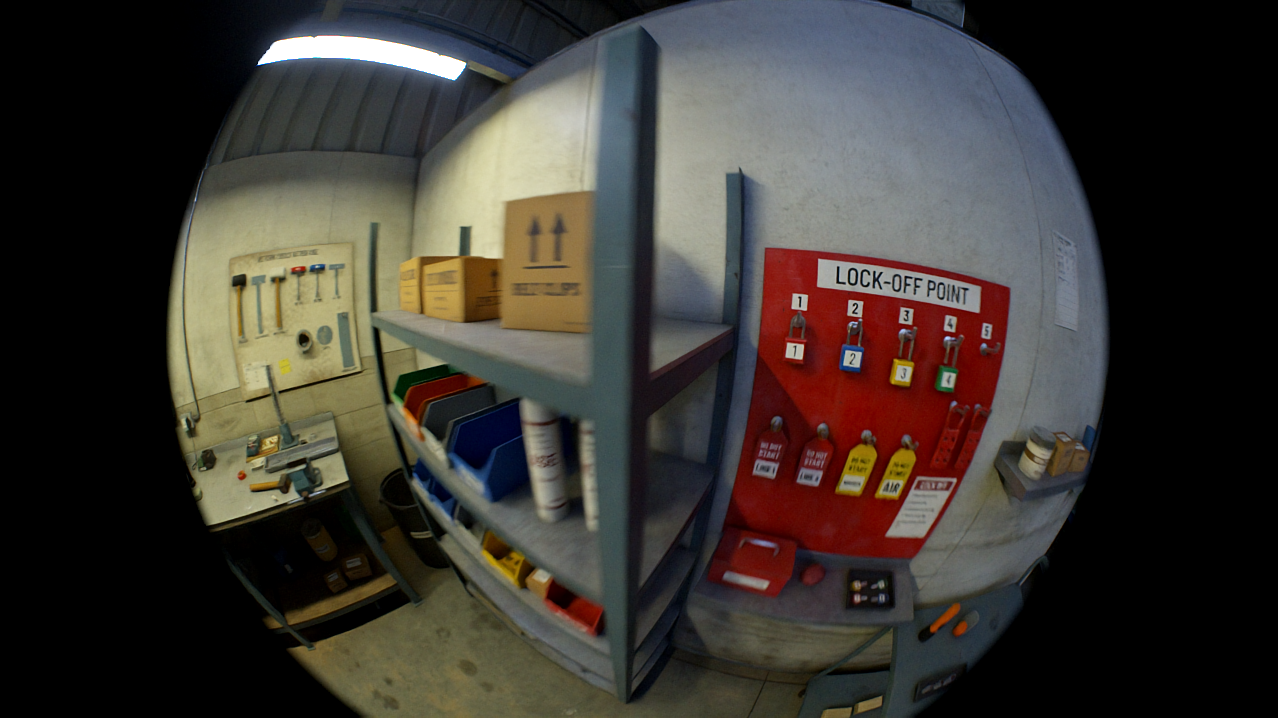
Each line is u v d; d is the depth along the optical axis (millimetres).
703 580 493
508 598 696
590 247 195
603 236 189
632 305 190
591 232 193
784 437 494
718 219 528
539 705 422
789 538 526
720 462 591
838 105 349
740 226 474
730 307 540
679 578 576
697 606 713
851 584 376
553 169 711
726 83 448
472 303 485
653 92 173
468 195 949
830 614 322
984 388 274
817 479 466
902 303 369
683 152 533
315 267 800
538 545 364
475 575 760
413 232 1317
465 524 660
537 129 723
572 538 389
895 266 365
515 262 399
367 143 909
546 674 610
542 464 397
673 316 610
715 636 701
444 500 747
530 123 735
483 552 545
